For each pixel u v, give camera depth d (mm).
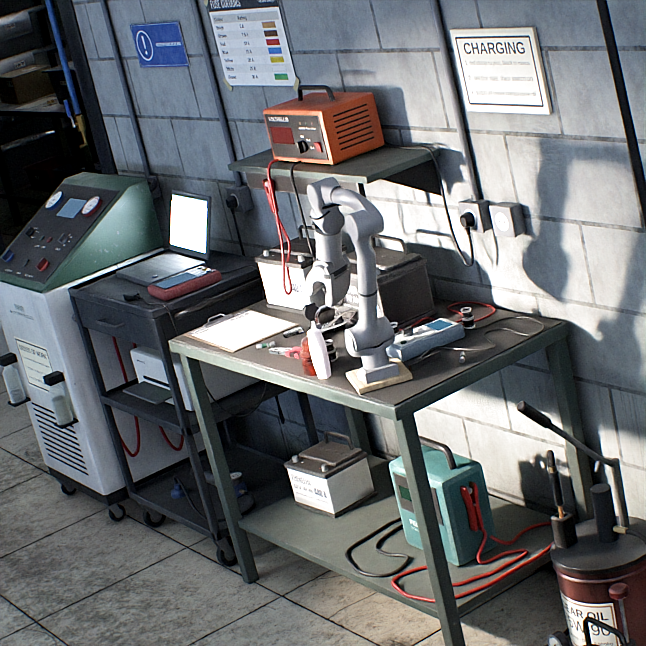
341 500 4624
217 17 4840
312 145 4228
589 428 4058
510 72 3767
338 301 3943
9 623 4924
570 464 4084
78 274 5244
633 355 3801
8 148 12124
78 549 5369
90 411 5343
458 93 3990
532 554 4110
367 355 3809
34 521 5700
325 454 4687
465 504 4092
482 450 4521
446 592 3852
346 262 3901
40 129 12501
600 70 3519
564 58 3605
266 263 4569
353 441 5015
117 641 4648
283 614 4584
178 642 4559
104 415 5377
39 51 12269
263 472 5306
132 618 4775
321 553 4412
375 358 3811
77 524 5584
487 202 4049
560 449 4200
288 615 4571
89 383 5326
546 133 3762
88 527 5535
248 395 4967
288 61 4596
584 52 3540
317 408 5263
